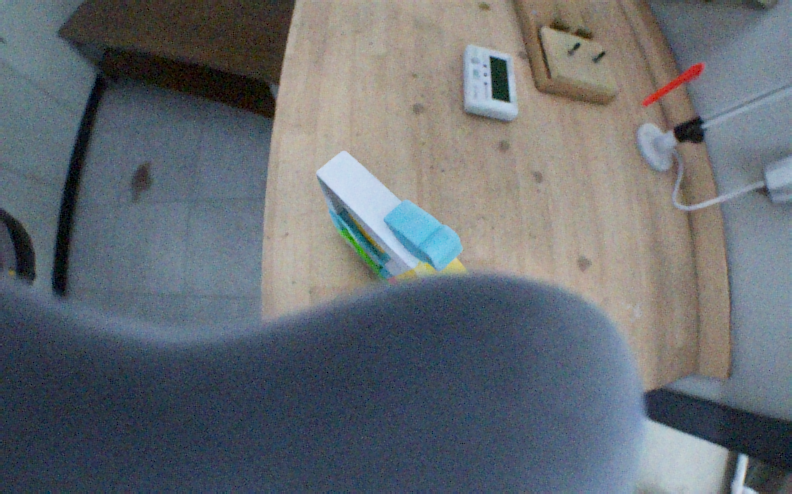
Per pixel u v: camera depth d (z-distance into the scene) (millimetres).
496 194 368
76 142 1025
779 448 214
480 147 375
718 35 306
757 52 252
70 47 817
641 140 411
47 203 853
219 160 1174
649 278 387
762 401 262
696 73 317
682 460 1265
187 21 785
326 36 372
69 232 1029
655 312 381
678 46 391
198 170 1157
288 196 335
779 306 260
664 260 396
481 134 378
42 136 784
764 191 284
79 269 1017
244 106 1055
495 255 357
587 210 385
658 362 371
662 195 414
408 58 382
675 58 405
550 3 407
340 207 209
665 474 1237
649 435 1255
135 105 1152
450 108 378
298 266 327
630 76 447
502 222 364
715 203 363
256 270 1137
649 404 477
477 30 407
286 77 356
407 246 139
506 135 383
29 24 589
